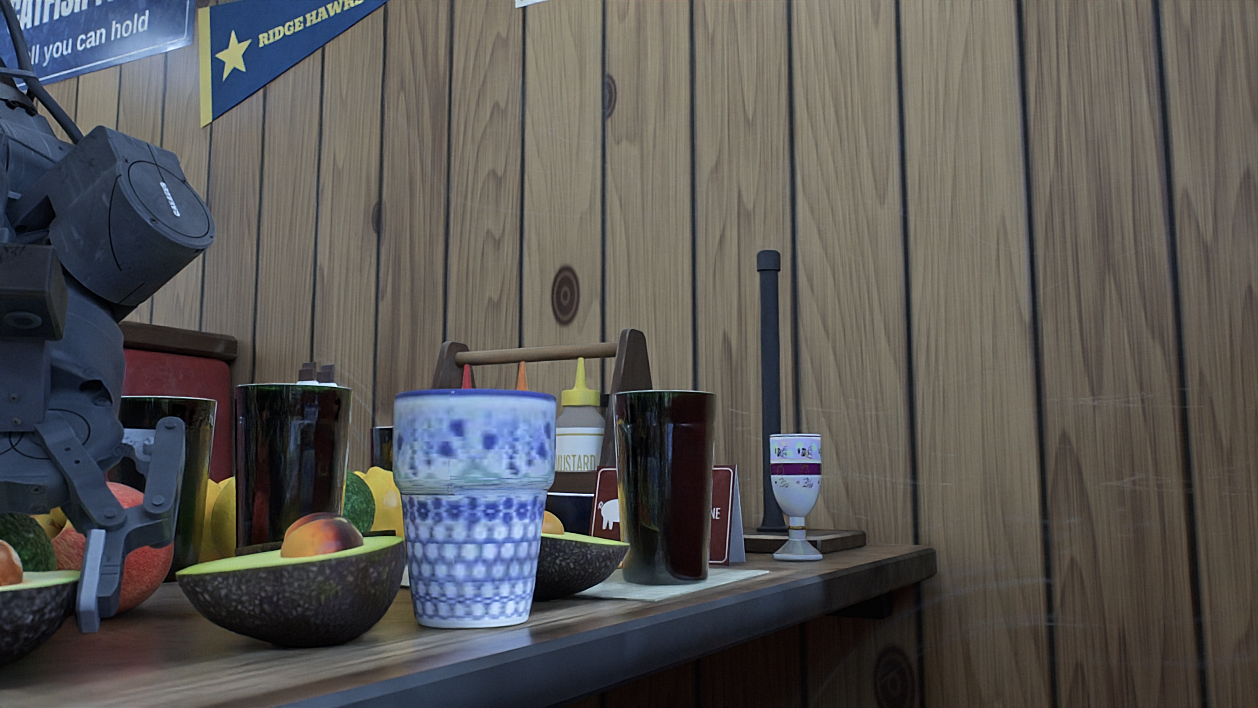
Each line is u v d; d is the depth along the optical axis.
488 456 0.505
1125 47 1.129
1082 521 1.099
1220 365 1.051
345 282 1.677
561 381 1.448
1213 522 1.039
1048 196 1.152
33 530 0.496
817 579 0.798
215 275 1.839
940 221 1.208
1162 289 1.085
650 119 1.422
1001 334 1.161
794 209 1.301
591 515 0.964
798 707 1.230
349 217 1.689
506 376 1.496
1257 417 1.030
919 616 1.172
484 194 1.553
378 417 1.610
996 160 1.184
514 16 1.562
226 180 1.852
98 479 0.443
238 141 1.847
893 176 1.242
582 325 1.441
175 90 1.954
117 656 0.435
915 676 1.167
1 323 0.417
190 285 1.870
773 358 1.136
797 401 1.272
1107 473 1.092
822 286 1.272
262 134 1.817
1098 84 1.138
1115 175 1.120
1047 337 1.136
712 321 1.341
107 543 0.429
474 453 0.504
